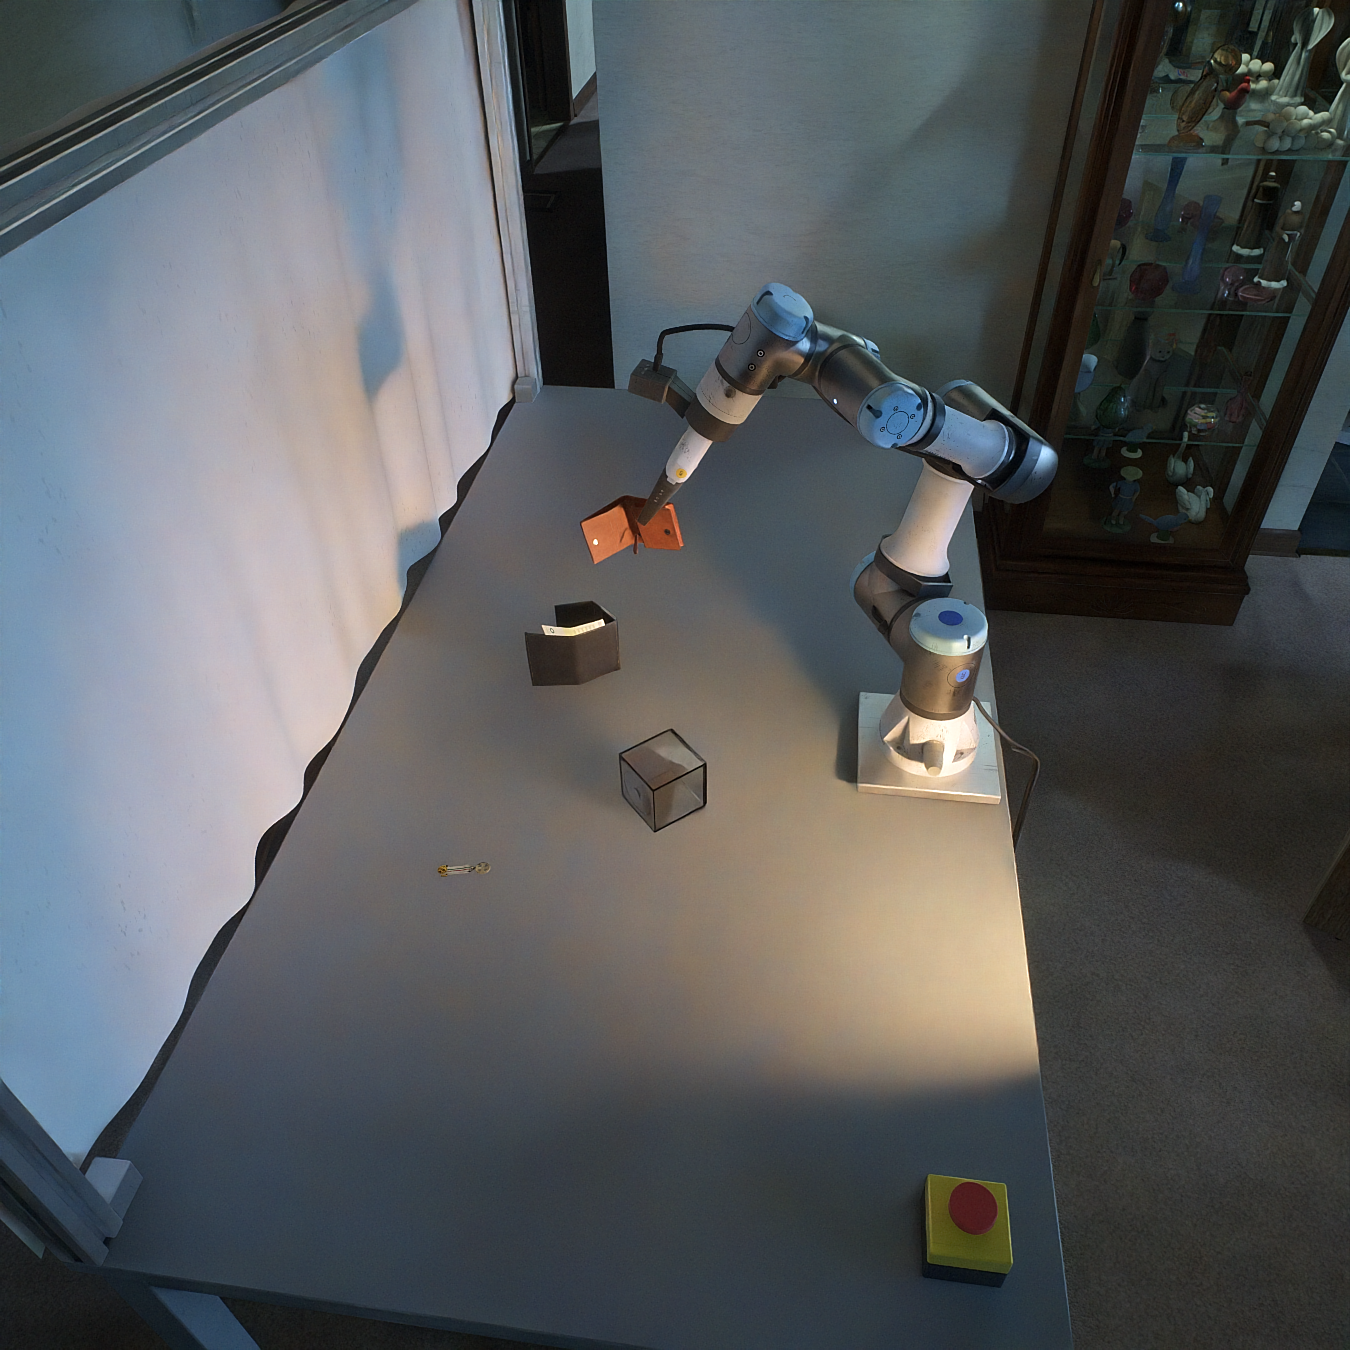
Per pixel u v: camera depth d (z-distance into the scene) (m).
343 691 1.487
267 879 1.286
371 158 1.463
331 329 1.371
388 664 1.577
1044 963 2.001
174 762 1.099
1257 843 2.205
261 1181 1.018
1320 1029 1.892
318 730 1.431
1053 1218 0.982
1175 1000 1.939
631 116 2.455
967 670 1.284
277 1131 1.054
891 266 2.598
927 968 1.180
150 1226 0.989
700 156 2.492
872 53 2.310
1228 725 2.463
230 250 1.130
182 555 1.101
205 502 1.135
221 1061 1.111
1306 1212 1.662
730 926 1.225
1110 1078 1.830
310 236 1.298
